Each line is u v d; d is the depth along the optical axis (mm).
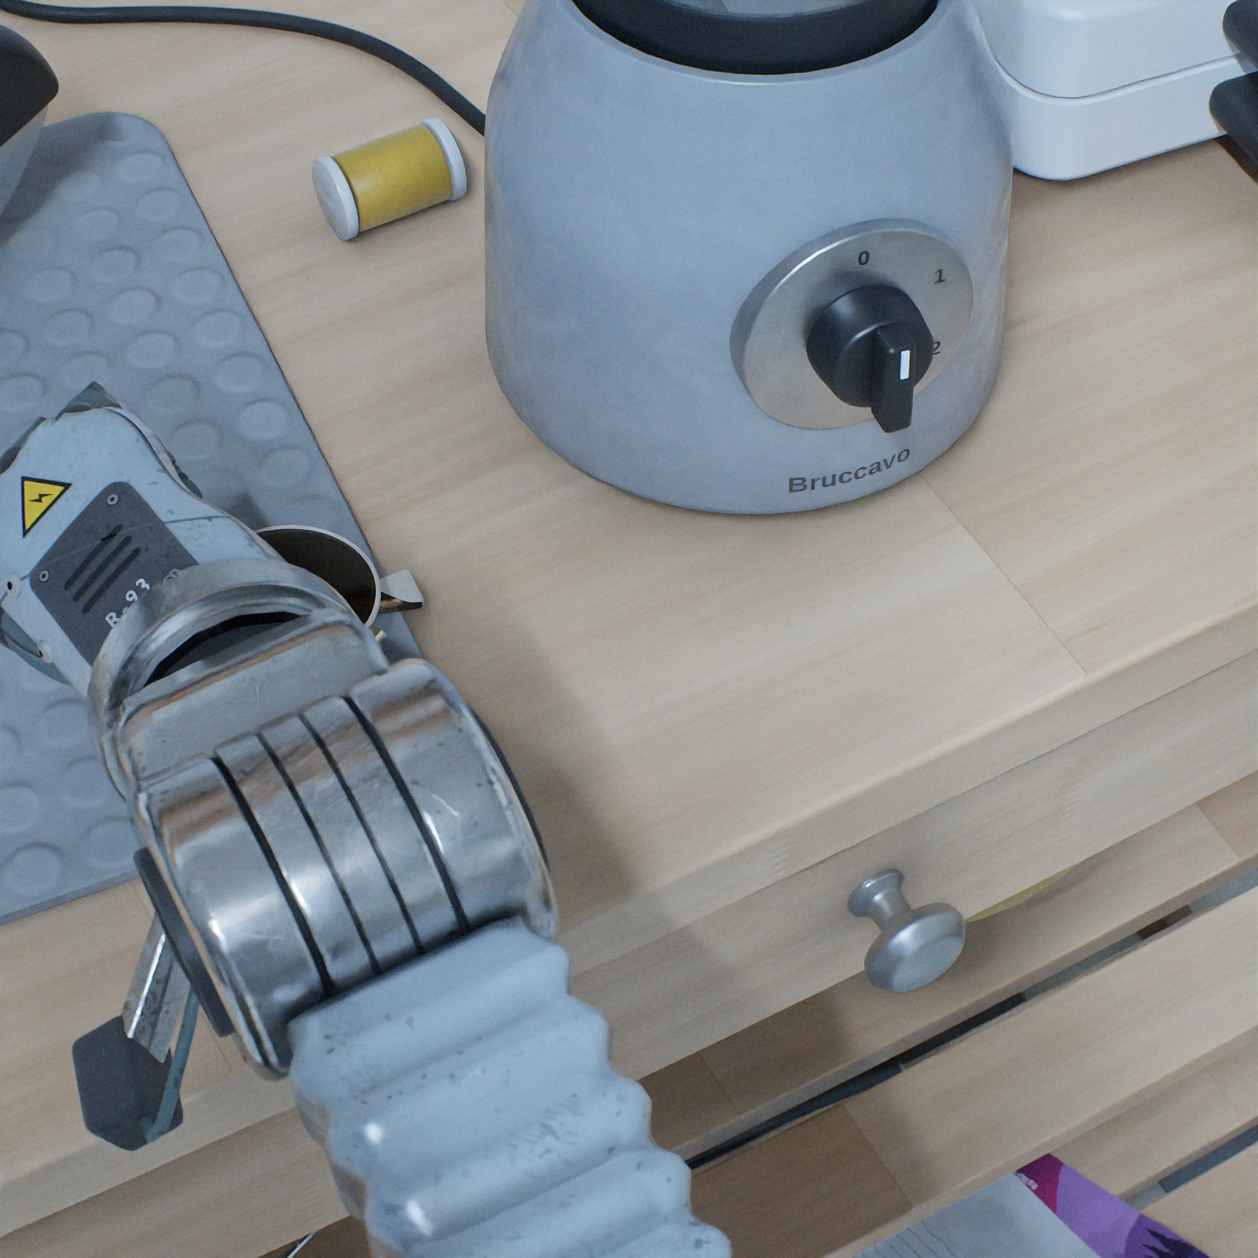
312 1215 784
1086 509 787
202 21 950
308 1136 747
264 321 851
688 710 747
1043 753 766
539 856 504
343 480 806
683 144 688
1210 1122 1474
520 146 727
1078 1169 1461
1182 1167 1632
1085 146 846
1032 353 829
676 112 683
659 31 676
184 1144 693
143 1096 574
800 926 797
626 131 694
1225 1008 1134
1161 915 1179
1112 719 772
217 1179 740
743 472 761
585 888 712
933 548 780
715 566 779
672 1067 1130
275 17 942
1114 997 1141
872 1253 1435
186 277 859
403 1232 468
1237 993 1138
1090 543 779
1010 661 753
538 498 798
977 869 829
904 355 695
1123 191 876
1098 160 854
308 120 913
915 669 753
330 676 546
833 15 665
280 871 492
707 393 739
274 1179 756
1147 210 870
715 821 723
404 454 812
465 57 932
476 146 900
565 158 711
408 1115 474
